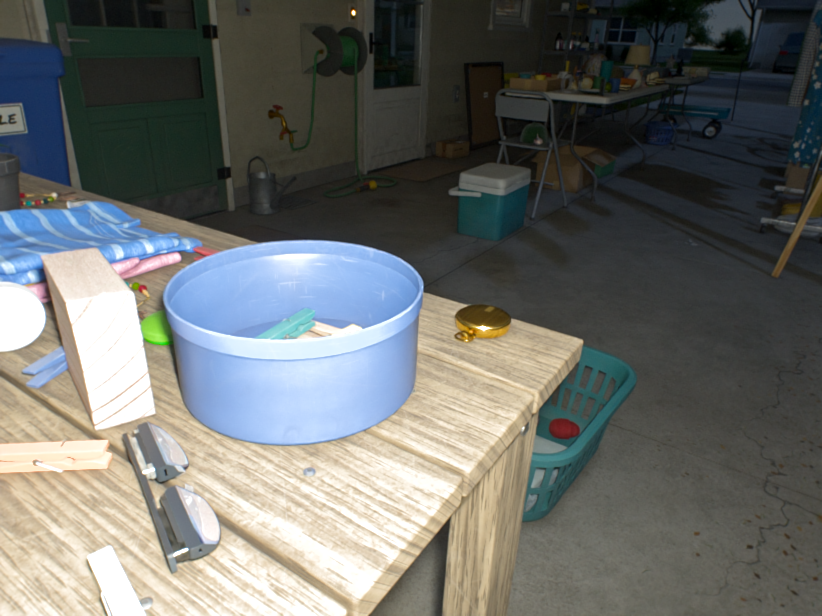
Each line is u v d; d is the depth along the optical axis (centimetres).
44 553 27.9
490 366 45.2
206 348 33.4
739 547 138.5
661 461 166.0
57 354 42.0
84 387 35.9
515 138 396.7
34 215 63.9
